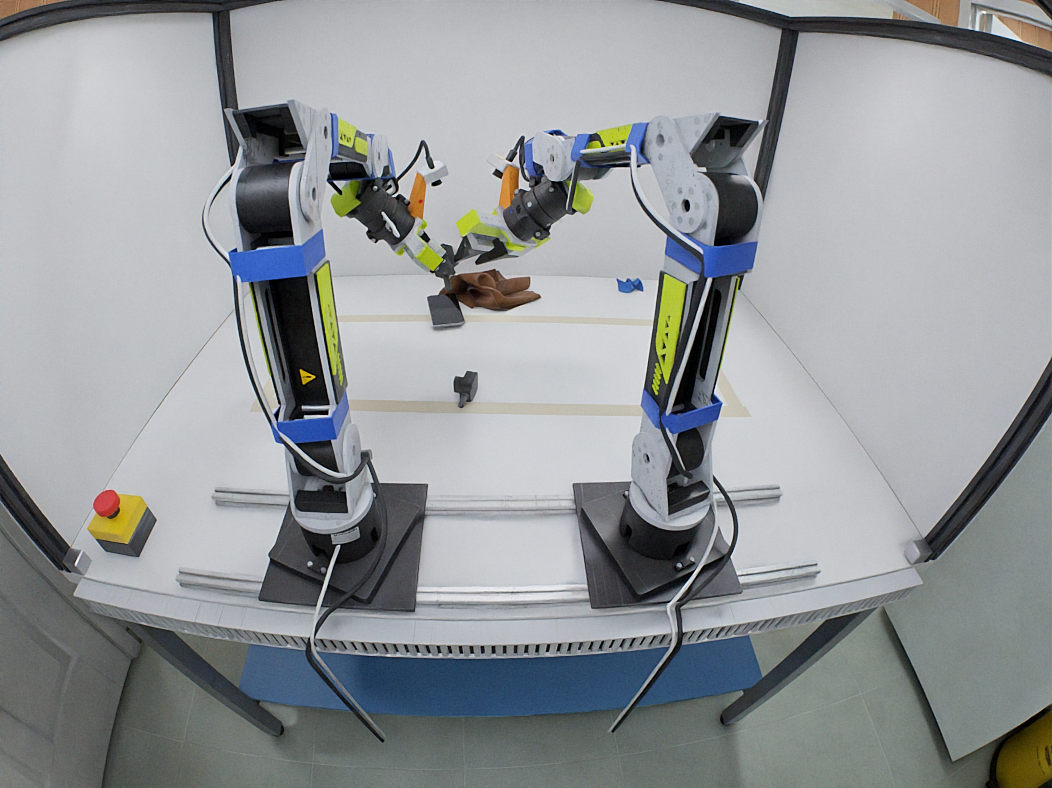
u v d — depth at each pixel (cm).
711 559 54.3
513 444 74.3
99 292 57.7
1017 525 84.5
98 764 75.3
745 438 77.8
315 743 101.5
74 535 50.9
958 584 101.9
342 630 48.9
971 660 91.0
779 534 62.1
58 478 48.9
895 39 56.3
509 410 80.5
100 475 58.4
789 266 100.6
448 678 100.7
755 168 106.5
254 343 92.6
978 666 87.9
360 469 49.1
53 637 76.6
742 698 102.8
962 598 99.5
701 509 51.9
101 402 59.4
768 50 88.3
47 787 50.4
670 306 41.7
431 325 100.5
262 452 69.0
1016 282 43.8
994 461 46.2
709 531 57.6
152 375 73.2
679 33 86.8
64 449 50.6
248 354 37.7
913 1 132.7
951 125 50.2
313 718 106.8
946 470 57.1
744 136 34.6
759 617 52.4
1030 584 77.1
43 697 65.6
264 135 35.9
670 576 52.4
